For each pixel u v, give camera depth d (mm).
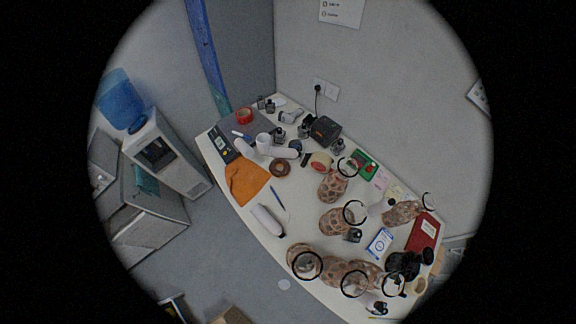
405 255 353
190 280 808
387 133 592
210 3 380
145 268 744
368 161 715
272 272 960
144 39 450
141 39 435
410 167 565
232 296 788
